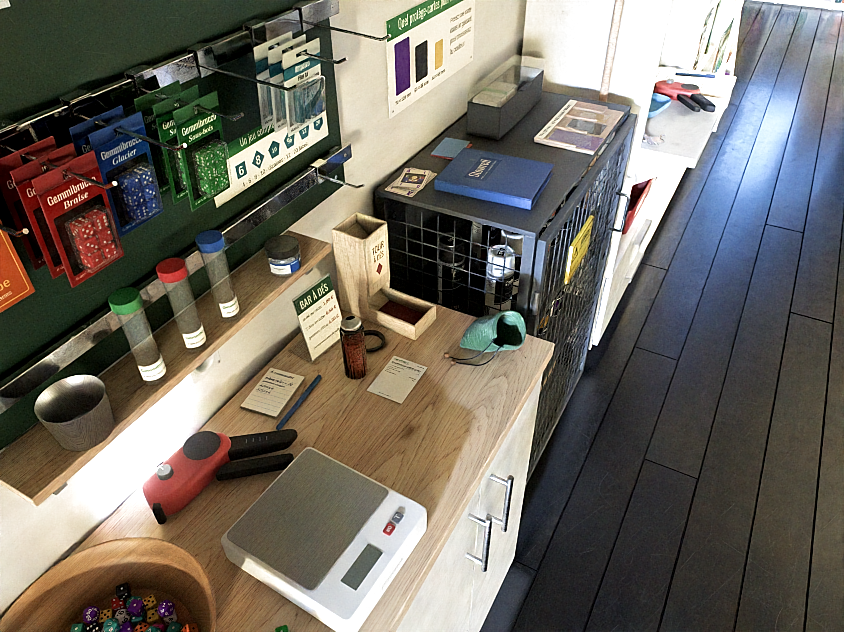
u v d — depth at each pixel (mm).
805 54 5238
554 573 1870
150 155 770
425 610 1057
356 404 1172
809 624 1750
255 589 907
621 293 2636
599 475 2128
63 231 666
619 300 2649
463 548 1172
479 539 1279
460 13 1547
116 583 893
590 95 1916
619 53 1809
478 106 1577
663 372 2489
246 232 1037
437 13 1449
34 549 910
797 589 1825
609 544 1938
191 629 830
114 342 904
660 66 2492
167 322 1005
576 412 2339
